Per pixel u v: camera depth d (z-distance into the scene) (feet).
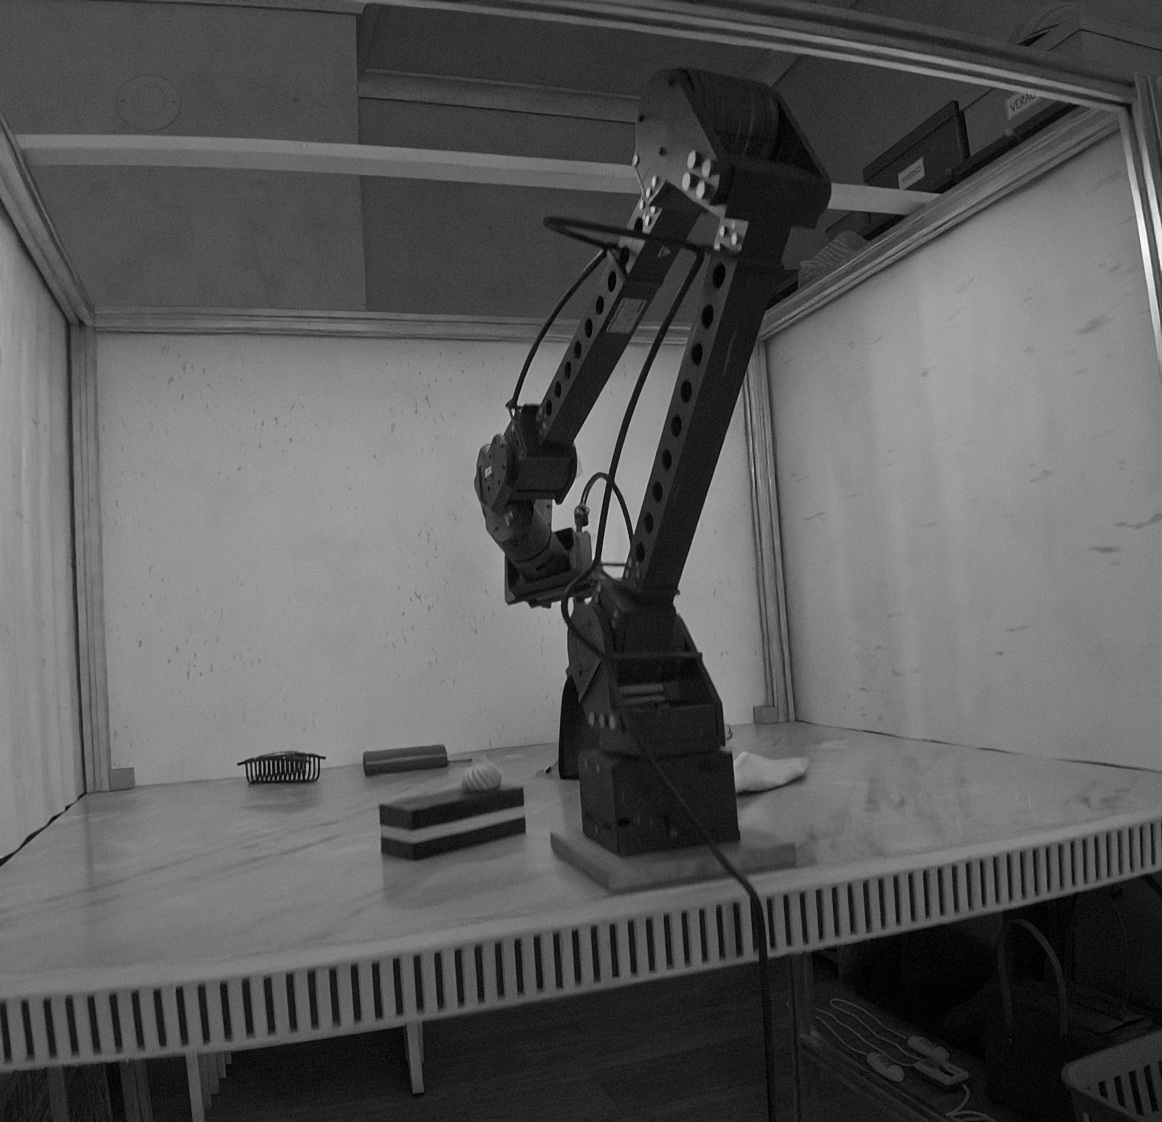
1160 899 5.053
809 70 9.249
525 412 3.079
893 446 4.343
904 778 3.342
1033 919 6.430
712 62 9.729
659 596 2.471
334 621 4.674
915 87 7.797
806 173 2.001
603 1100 5.887
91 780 4.203
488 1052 6.698
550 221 2.158
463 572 4.885
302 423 4.712
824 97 9.044
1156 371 2.997
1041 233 3.456
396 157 3.253
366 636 4.728
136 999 1.761
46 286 3.877
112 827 3.343
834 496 4.816
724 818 2.381
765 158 2.131
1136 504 3.116
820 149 9.164
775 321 5.055
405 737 4.731
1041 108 5.423
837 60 8.801
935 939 6.715
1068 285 3.354
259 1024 1.813
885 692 4.497
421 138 9.750
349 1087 6.232
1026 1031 5.128
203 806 3.703
